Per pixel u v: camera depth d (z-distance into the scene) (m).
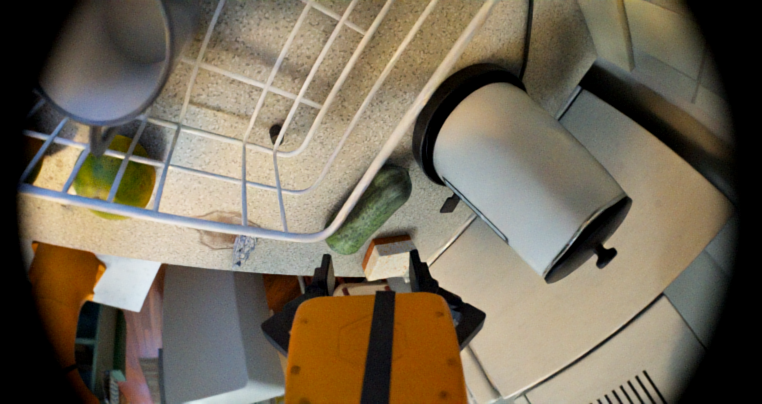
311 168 0.310
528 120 0.242
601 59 0.391
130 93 0.113
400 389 0.114
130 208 0.121
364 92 0.272
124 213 0.119
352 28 0.222
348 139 0.304
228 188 0.281
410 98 0.298
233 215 0.308
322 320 0.158
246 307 1.276
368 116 0.294
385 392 0.107
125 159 0.138
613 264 0.342
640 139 0.332
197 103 0.209
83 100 0.090
